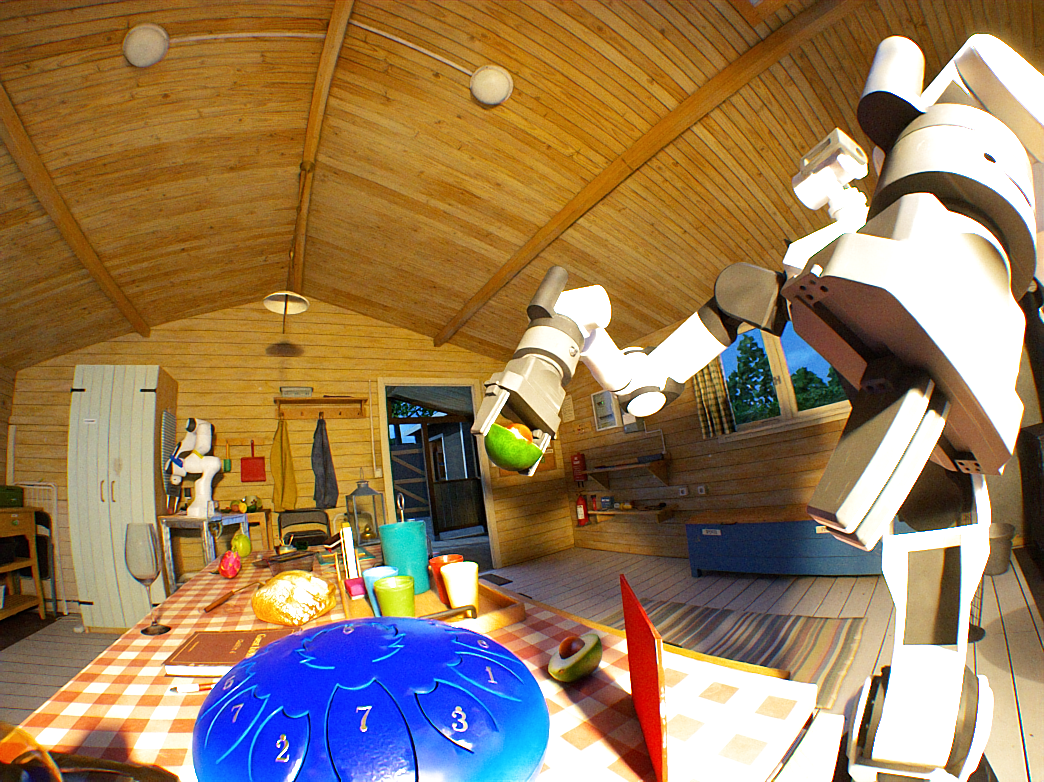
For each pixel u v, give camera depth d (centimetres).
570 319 53.5
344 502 301.9
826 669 94.2
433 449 1109.3
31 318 125.7
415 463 960.4
